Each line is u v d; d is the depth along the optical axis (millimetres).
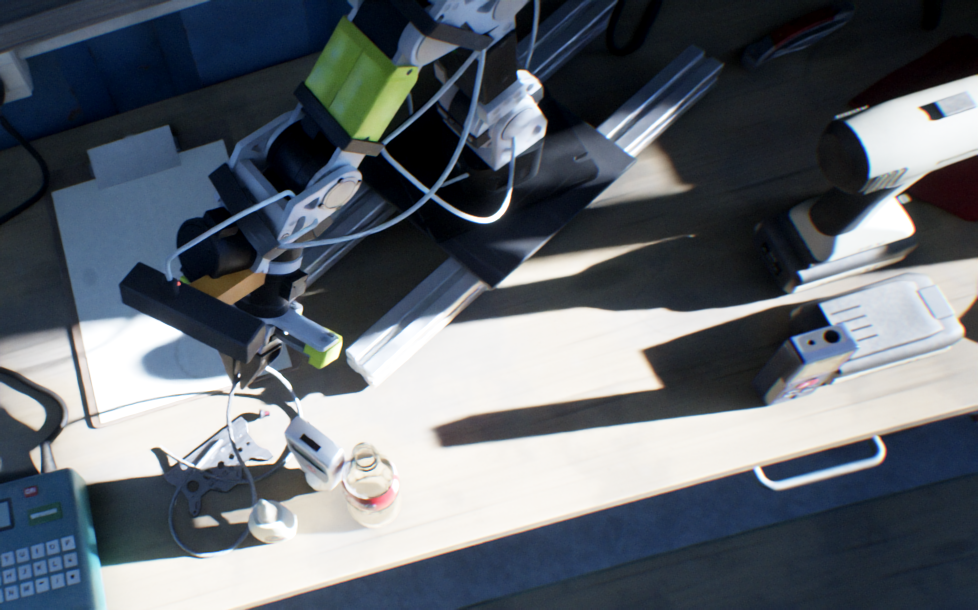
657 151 1183
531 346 1119
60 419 1166
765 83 1194
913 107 883
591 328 1116
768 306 1096
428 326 1100
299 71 1302
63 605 1038
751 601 1821
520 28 1274
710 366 1081
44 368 1202
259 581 1070
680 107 1164
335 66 865
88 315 1215
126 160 1277
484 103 968
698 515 1696
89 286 1229
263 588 1067
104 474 1141
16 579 1055
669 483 1044
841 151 894
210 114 1299
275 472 1111
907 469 1675
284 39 1281
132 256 1235
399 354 1098
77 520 1070
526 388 1103
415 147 1167
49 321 1224
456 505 1068
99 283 1228
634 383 1087
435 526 1063
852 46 1194
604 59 1239
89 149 1275
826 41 1201
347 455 1106
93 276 1233
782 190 1142
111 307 1214
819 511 1671
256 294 987
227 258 912
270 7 1226
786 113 1175
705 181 1160
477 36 842
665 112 1150
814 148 1154
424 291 1115
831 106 1170
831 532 1843
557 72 1242
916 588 1792
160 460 1137
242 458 1119
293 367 1150
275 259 965
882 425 1034
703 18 1238
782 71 1196
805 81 1187
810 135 1161
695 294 1113
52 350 1209
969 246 1088
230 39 1257
